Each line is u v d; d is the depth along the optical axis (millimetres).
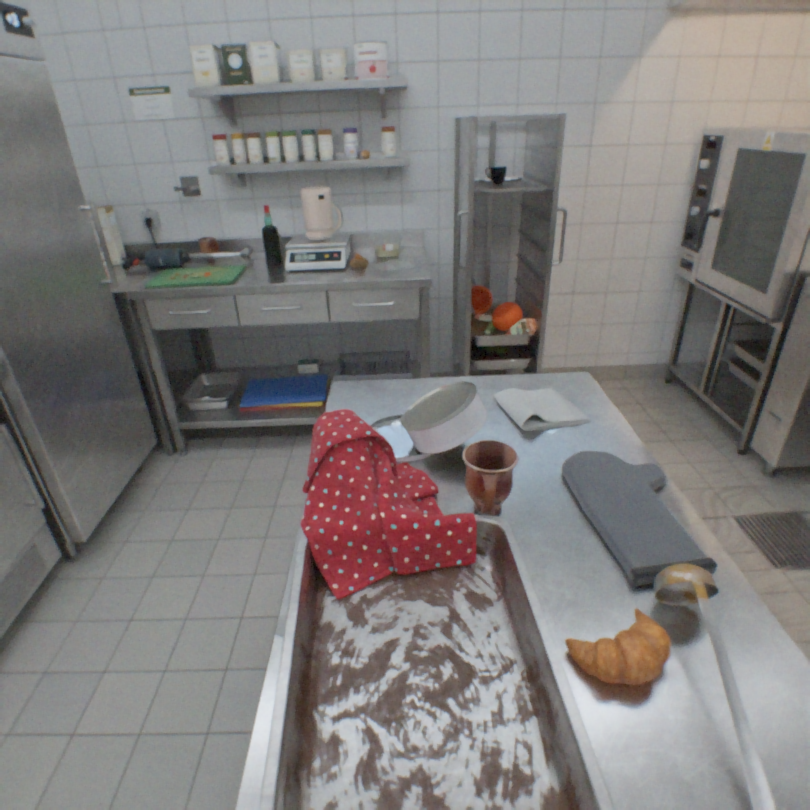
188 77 2474
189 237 2841
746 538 2039
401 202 2778
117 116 2546
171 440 2683
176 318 2344
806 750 542
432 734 578
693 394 3107
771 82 2523
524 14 2380
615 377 3304
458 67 2480
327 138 2499
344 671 650
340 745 570
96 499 2044
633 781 526
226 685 1573
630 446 1072
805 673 620
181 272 2465
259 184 2718
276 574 1968
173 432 2635
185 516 2280
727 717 579
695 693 606
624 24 2402
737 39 2433
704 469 2450
